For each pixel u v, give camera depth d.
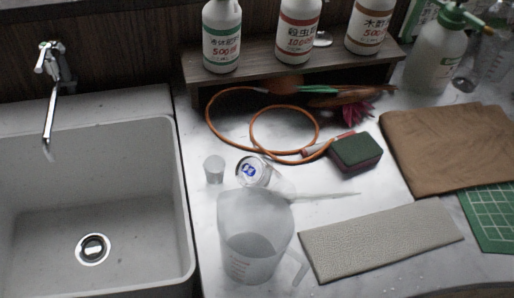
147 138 1.001
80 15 0.910
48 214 1.122
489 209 0.736
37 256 1.035
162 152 1.044
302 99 0.975
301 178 0.819
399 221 0.734
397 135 0.858
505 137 0.841
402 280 0.659
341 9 0.997
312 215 0.761
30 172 1.025
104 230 1.081
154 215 1.106
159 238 1.059
